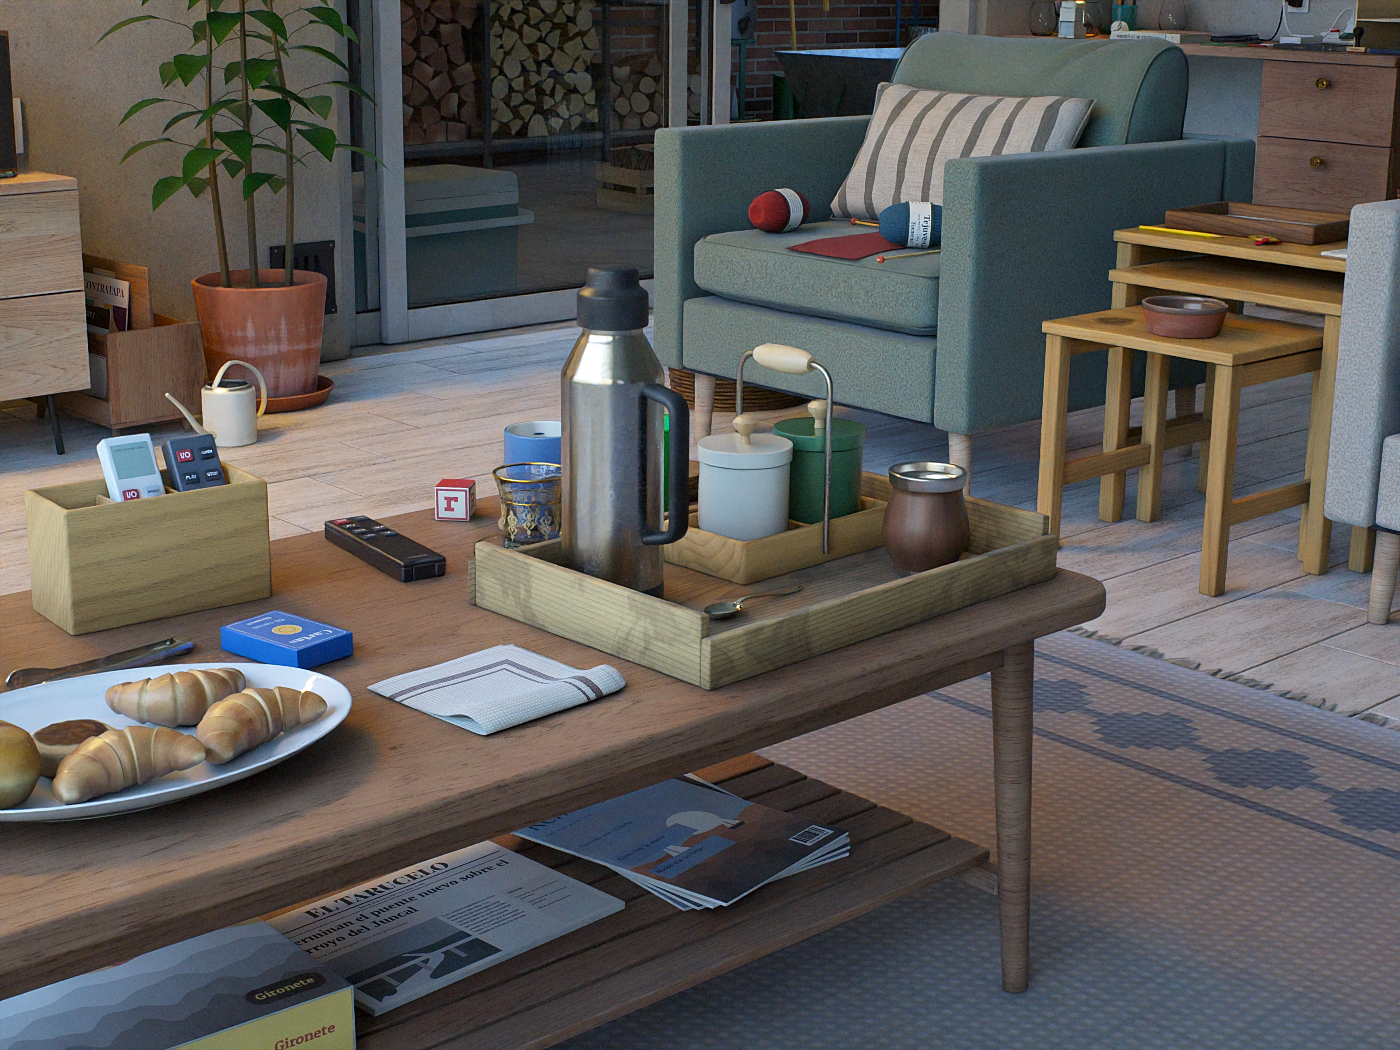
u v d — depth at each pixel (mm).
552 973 1796
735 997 2037
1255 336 3386
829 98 7798
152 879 1311
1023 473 4128
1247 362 3265
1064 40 4193
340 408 4635
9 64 4030
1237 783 2576
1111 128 4018
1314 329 3458
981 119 4080
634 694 1649
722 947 1847
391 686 1646
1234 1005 2029
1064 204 3744
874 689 1730
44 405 4440
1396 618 3250
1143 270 3667
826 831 2055
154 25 4651
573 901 1917
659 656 1694
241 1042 1579
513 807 1486
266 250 4967
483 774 1486
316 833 1383
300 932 1849
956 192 3610
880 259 3765
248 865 1341
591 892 1936
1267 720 2789
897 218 3891
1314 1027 1987
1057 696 2872
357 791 1453
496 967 1806
